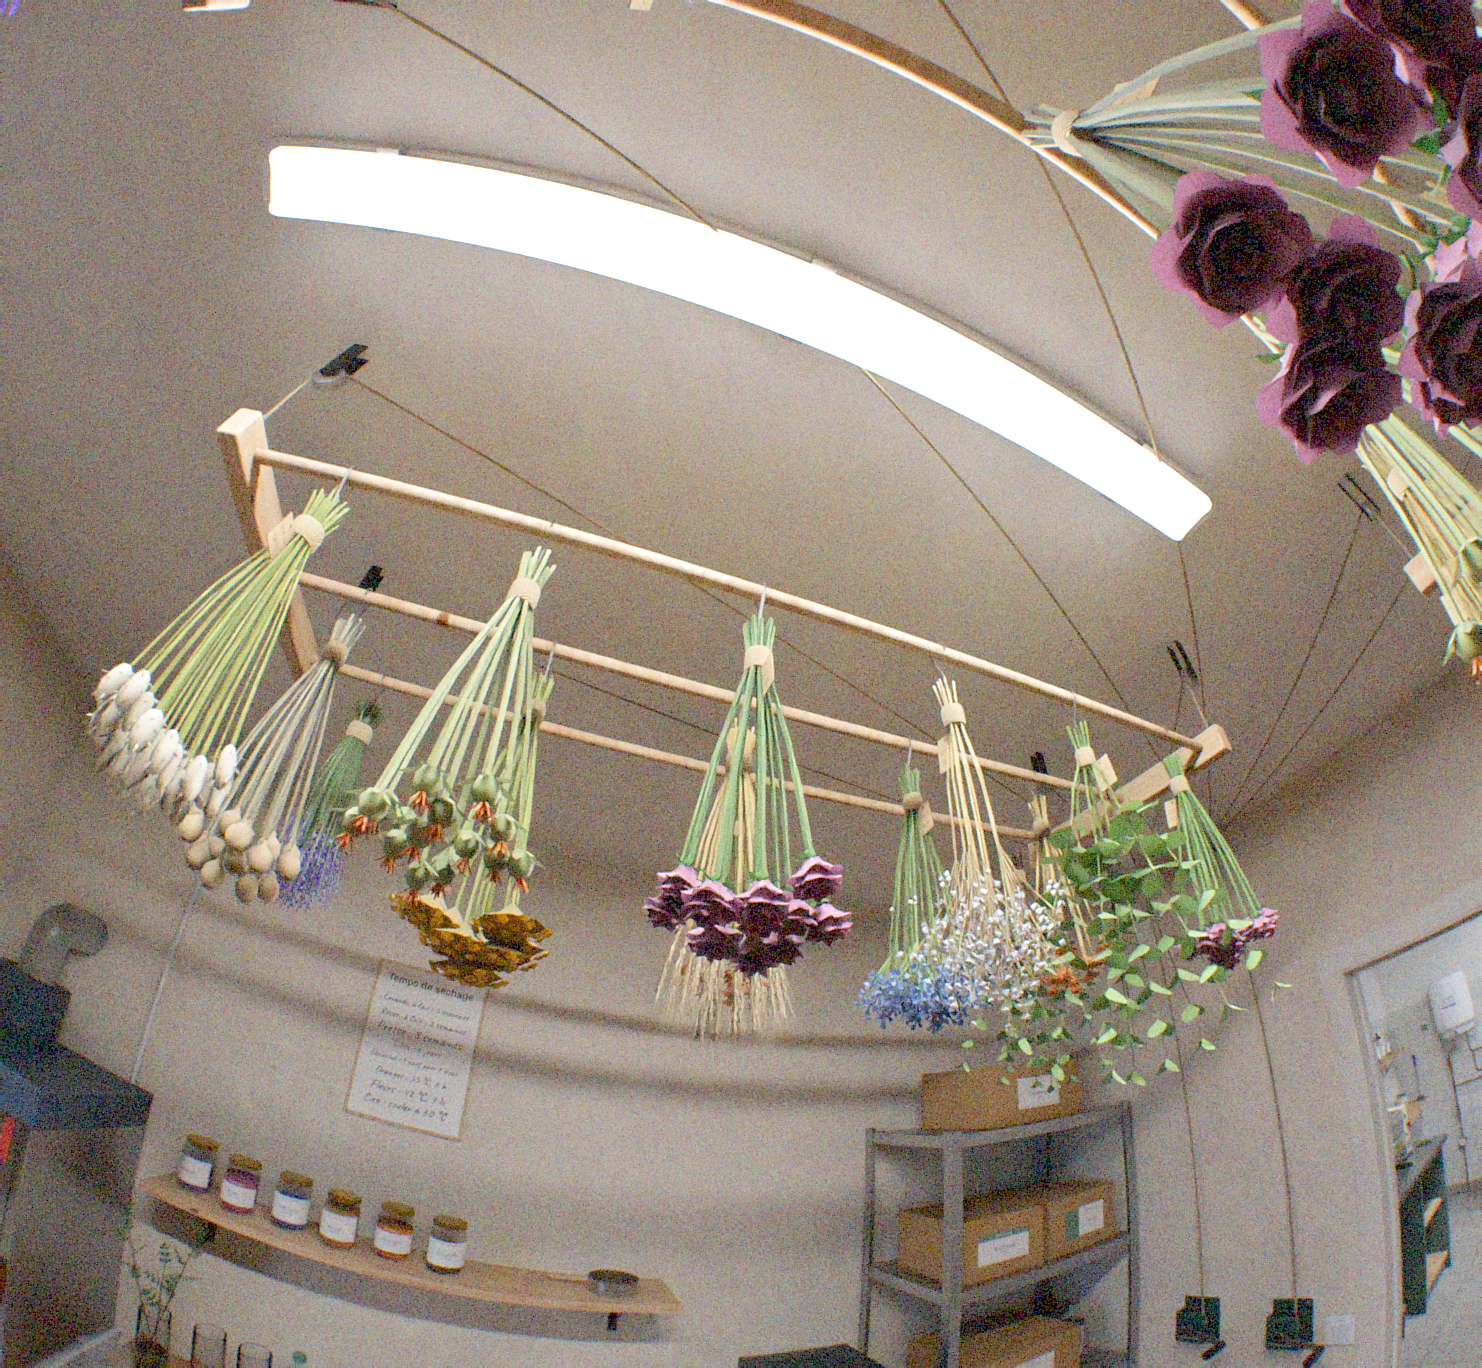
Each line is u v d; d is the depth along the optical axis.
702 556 0.804
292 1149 0.964
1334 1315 0.415
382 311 0.537
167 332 0.514
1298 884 1.103
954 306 0.513
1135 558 0.728
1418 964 2.516
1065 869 0.536
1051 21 0.279
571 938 1.592
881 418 0.624
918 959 0.428
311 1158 0.971
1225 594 0.752
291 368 0.582
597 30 0.329
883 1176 1.396
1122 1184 1.201
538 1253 1.027
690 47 0.343
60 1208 0.431
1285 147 0.057
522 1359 0.822
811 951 1.808
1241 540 0.671
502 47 0.334
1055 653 0.896
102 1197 0.567
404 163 0.373
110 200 0.357
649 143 0.414
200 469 0.693
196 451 0.667
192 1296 0.593
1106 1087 1.444
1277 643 0.817
